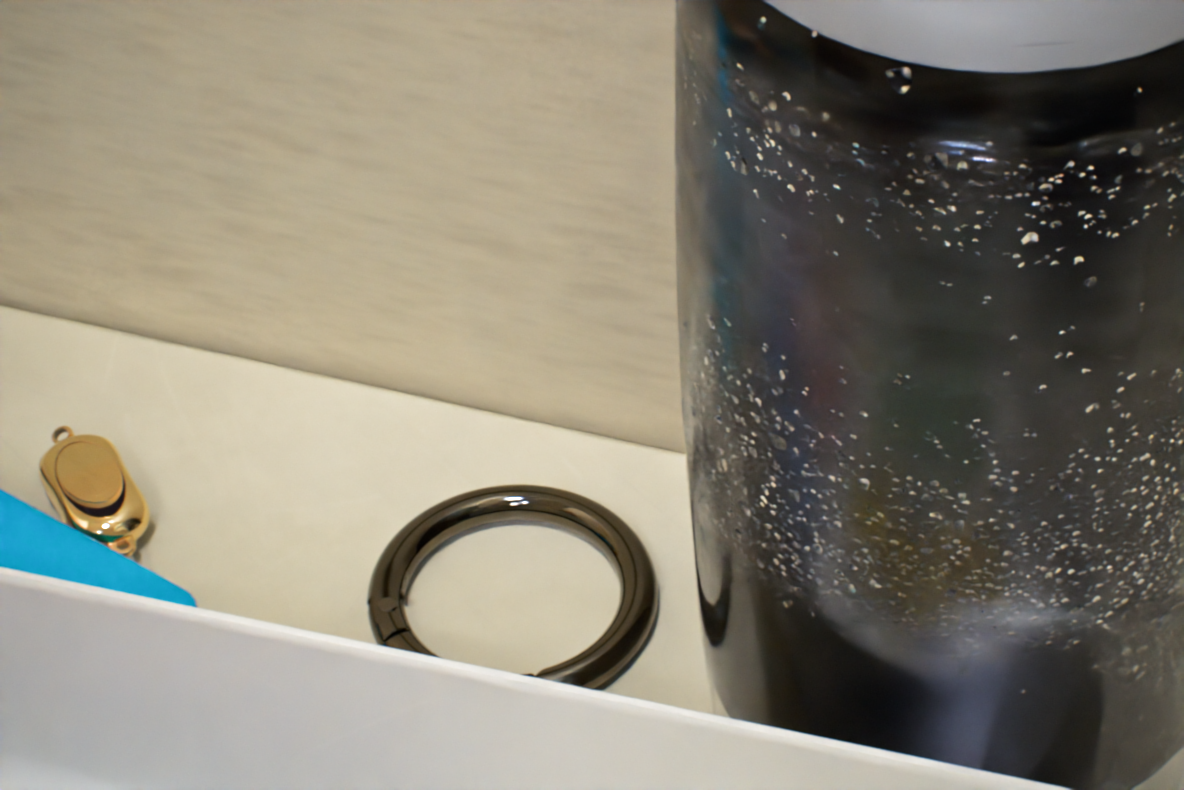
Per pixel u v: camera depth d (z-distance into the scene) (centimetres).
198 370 48.1
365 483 46.4
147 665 40.4
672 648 44.2
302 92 44.3
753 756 38.3
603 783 39.4
